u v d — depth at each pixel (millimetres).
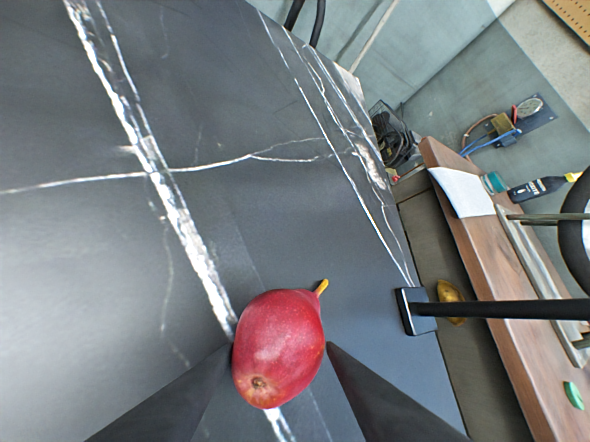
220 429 134
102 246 136
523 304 186
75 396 109
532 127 773
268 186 227
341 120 369
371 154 382
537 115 766
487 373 387
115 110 172
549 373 354
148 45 212
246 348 111
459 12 885
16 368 103
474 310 215
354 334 215
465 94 984
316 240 235
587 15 684
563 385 365
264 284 184
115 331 125
